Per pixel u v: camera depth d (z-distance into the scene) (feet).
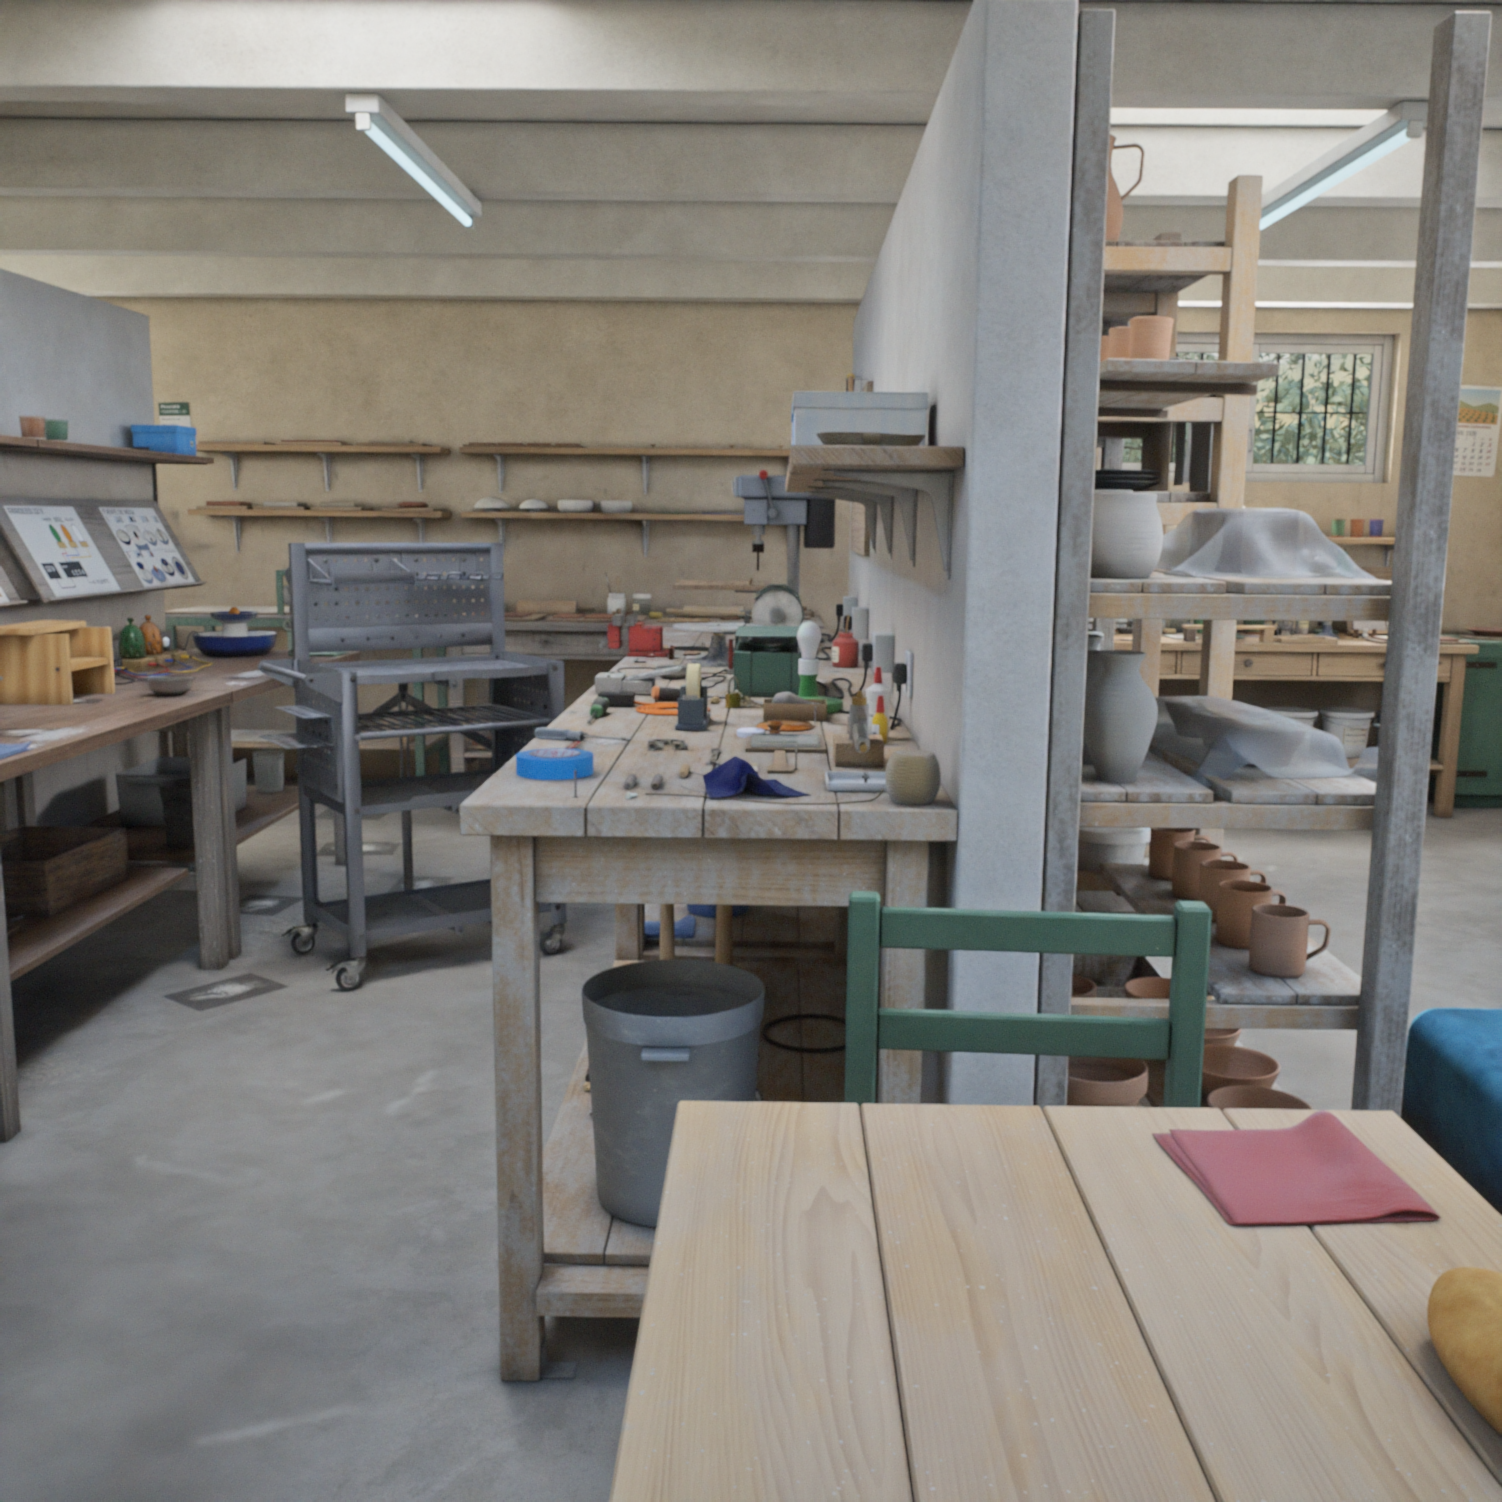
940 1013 5.440
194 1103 10.659
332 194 15.288
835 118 14.733
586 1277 7.254
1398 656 6.592
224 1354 7.479
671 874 6.918
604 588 23.357
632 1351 7.543
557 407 22.922
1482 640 22.068
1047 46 6.146
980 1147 4.240
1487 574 23.158
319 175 15.046
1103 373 6.782
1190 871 8.694
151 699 12.951
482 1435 6.841
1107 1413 2.980
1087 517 6.466
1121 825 6.882
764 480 16.497
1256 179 9.024
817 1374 3.105
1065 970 6.793
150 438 16.537
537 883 6.933
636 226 18.548
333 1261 8.422
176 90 11.587
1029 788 6.643
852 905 5.366
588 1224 7.661
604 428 22.964
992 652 6.548
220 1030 12.171
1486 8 11.299
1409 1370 3.142
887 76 11.429
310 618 13.901
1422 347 6.382
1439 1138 7.849
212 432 23.045
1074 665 6.570
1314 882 17.590
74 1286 8.122
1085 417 6.398
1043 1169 4.100
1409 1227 3.783
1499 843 19.862
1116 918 5.324
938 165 7.887
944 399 7.464
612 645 13.897
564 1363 7.407
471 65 11.452
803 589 23.322
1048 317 6.318
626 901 6.941
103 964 13.917
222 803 13.873
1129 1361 3.165
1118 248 9.110
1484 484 22.940
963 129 6.804
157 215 18.596
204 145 15.013
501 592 14.935
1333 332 22.660
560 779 7.347
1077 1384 3.079
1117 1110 4.517
